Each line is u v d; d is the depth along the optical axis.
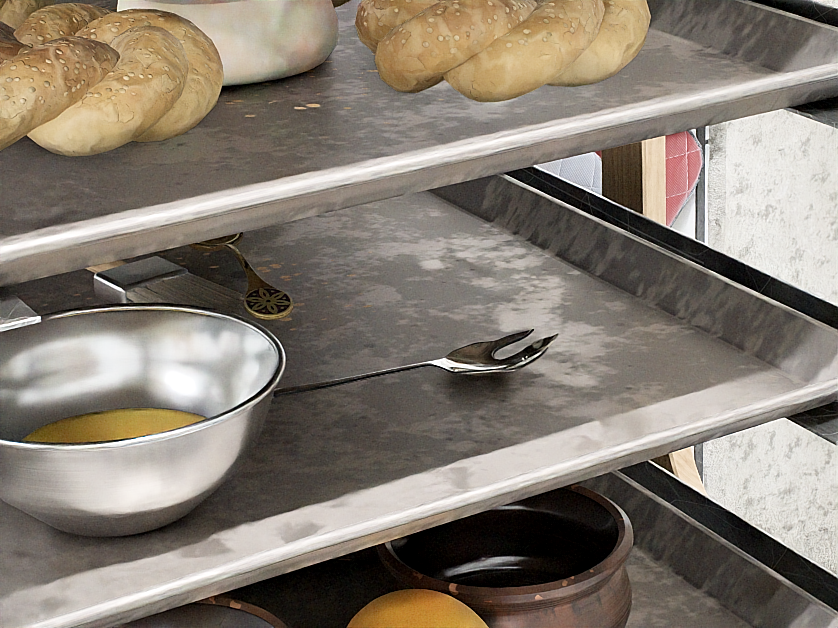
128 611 0.721
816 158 1.714
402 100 0.847
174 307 0.848
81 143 0.765
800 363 0.899
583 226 1.037
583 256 1.028
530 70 0.805
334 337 0.959
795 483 1.819
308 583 1.014
